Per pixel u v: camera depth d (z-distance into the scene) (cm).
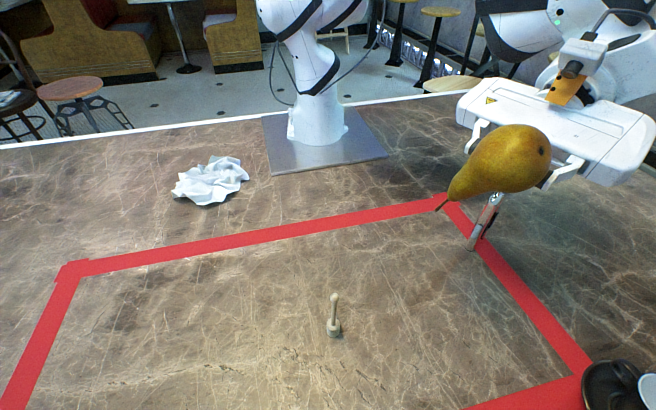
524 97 37.5
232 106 278.6
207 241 59.2
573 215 63.5
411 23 378.9
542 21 38.8
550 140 33.2
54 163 79.9
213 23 328.7
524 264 54.4
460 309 48.1
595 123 32.9
